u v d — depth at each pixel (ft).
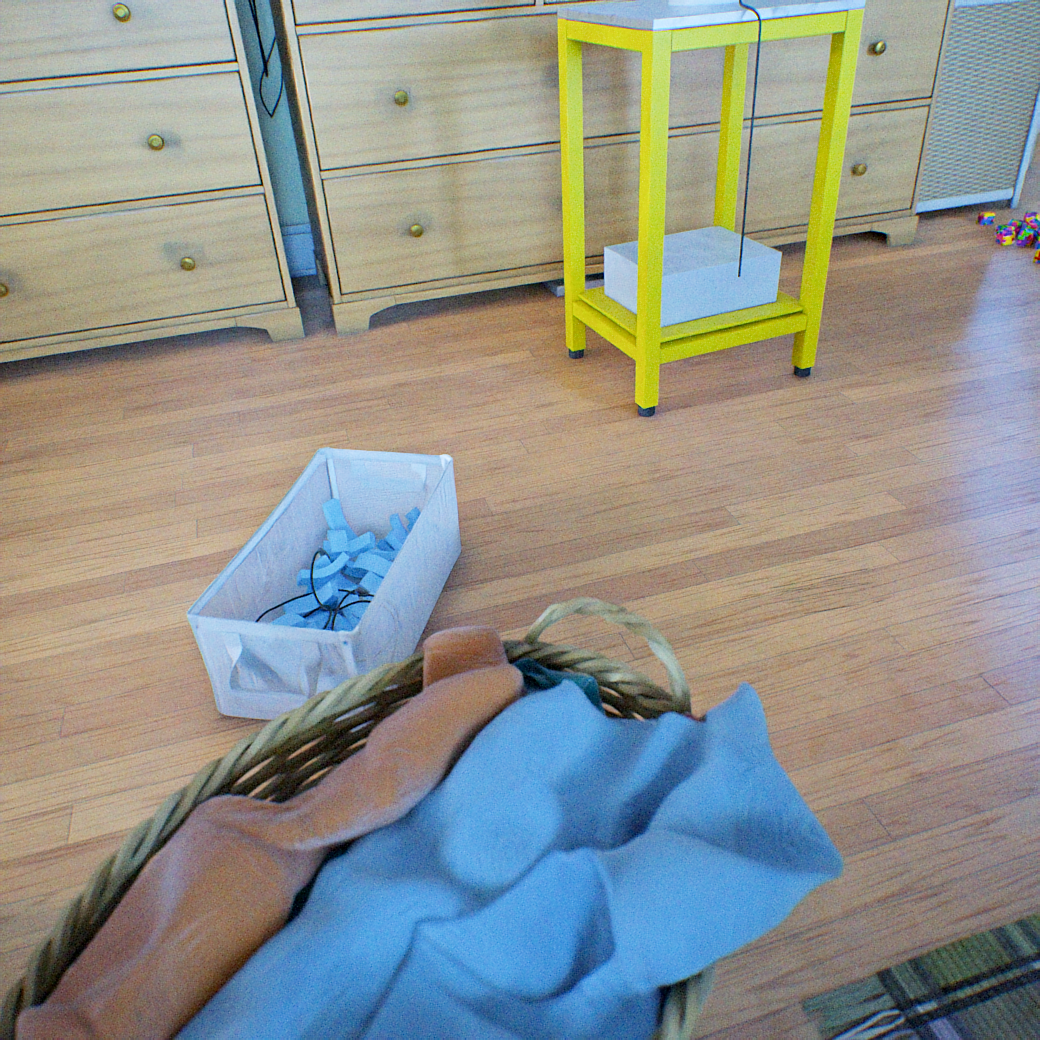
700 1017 2.572
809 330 5.821
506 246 7.148
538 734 2.148
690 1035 1.730
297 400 6.140
